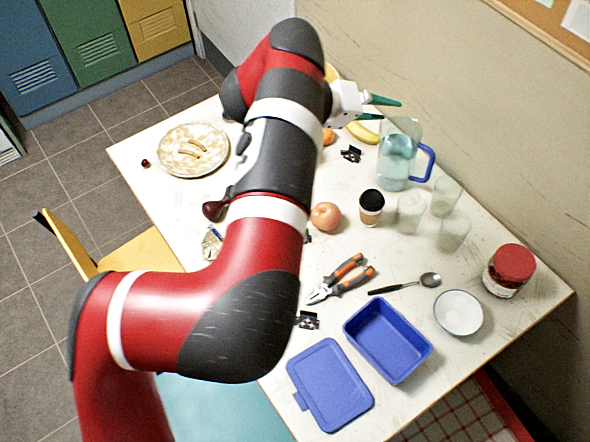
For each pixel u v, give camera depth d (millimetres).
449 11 1200
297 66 658
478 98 1262
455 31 1215
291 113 611
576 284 1300
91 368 538
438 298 1252
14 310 2114
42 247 2267
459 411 1430
